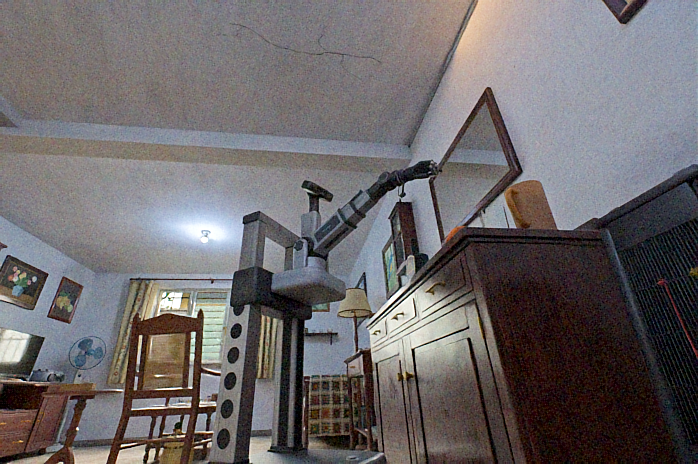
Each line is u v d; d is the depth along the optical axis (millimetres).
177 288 4972
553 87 1104
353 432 2645
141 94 2057
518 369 674
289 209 3410
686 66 720
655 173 777
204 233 3758
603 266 831
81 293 4573
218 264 4747
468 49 1689
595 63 947
